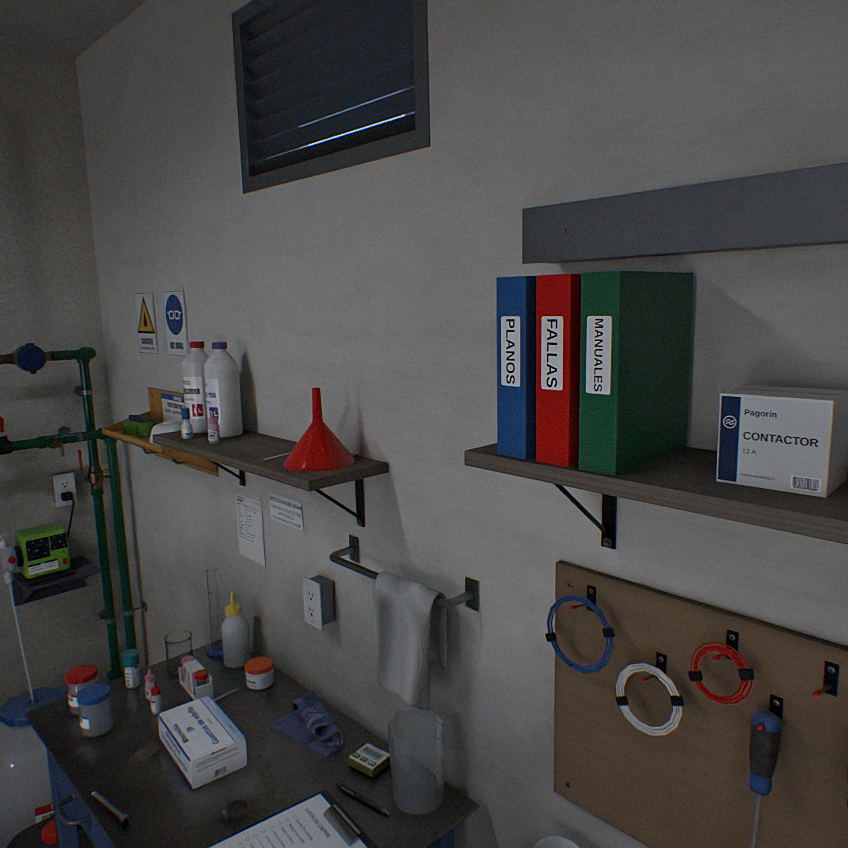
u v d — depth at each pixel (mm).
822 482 705
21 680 2480
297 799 1378
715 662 960
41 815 2161
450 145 1208
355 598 1601
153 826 1315
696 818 1013
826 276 814
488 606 1291
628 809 1099
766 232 779
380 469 1429
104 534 2542
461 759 1405
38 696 2317
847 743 849
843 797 860
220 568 2096
